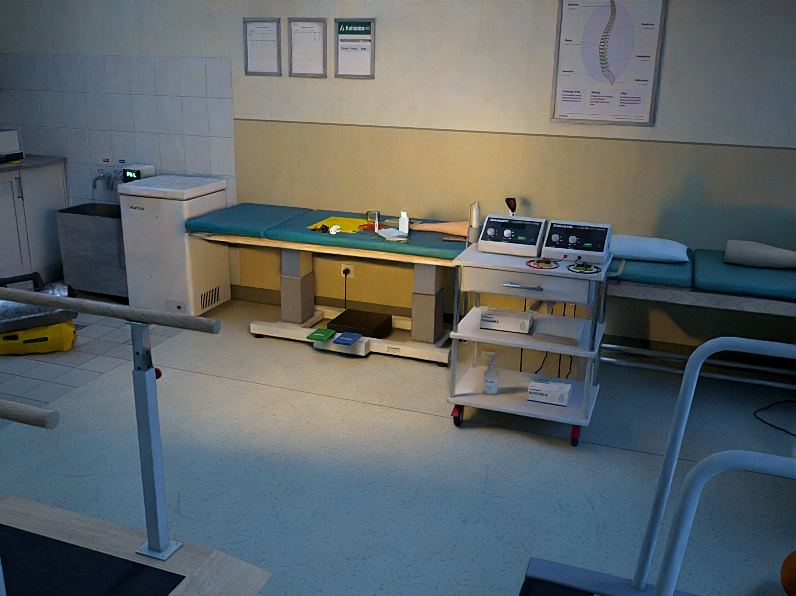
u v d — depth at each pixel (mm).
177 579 2500
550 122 4345
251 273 5319
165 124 5227
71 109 5465
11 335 4332
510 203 4389
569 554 2721
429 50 4471
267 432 3549
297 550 2718
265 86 4896
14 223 5266
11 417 1731
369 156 4780
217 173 5190
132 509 2940
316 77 4745
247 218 4632
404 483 3151
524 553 2723
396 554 2706
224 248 5136
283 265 4674
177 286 4864
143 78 5188
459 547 2750
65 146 5573
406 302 4968
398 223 4547
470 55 4397
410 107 4604
